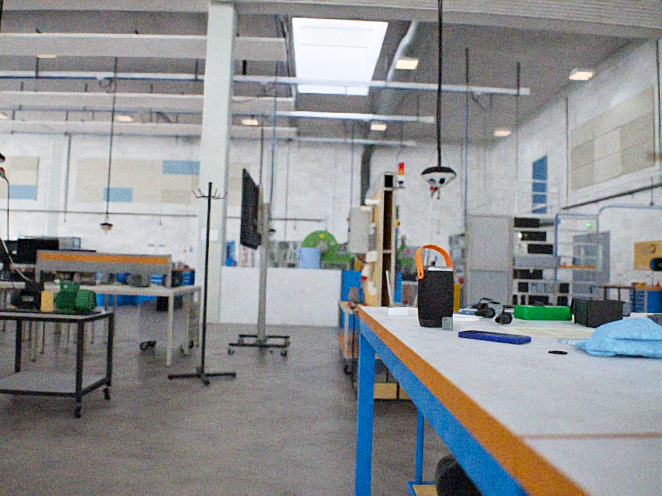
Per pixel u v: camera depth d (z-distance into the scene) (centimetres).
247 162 2007.2
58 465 228.9
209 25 880.1
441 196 2030.0
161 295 472.2
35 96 1380.7
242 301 861.2
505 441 45.9
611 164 1193.3
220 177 869.1
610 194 1200.8
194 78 1260.4
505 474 47.1
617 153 1168.8
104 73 1253.6
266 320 861.1
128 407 331.2
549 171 1534.3
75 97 1384.6
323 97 1610.7
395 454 263.4
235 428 298.0
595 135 1267.8
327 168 2020.0
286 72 1411.0
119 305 1133.0
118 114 1615.9
